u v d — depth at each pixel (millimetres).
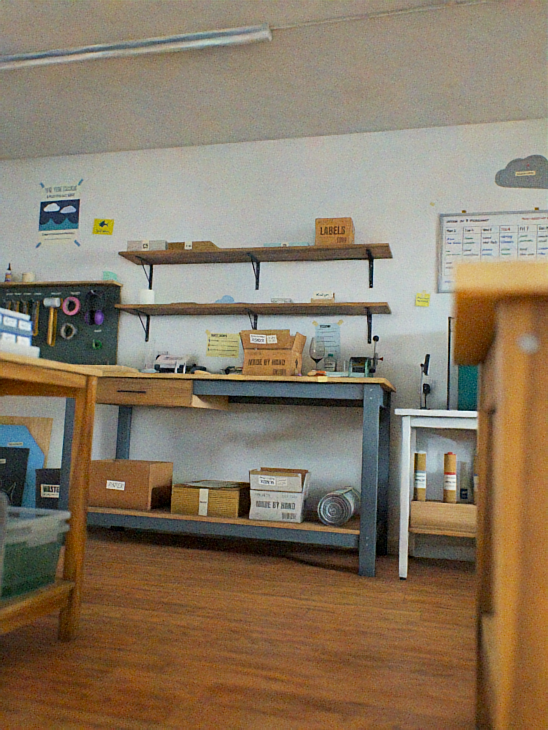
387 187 3831
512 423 837
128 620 2174
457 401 3548
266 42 3040
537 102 3474
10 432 4270
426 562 3402
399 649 2002
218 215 4092
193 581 2757
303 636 2085
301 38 2997
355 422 3734
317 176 3950
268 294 3952
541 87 3326
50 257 4377
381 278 3783
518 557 819
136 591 2553
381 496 3588
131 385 3398
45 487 3830
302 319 3880
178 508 3347
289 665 1823
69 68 3341
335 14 2816
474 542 3503
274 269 3959
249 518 3243
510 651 810
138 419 4086
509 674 808
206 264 4078
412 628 2226
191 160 4182
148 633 2048
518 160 3652
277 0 2742
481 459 1535
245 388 3260
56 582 1940
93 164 4367
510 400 841
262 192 4032
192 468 3960
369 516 3028
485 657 1327
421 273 3727
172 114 3779
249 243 4019
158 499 3549
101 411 4158
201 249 3819
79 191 4372
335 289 3847
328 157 3945
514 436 835
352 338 3790
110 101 3661
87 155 4386
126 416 4036
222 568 3035
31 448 4205
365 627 2212
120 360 4162
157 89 3507
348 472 3714
